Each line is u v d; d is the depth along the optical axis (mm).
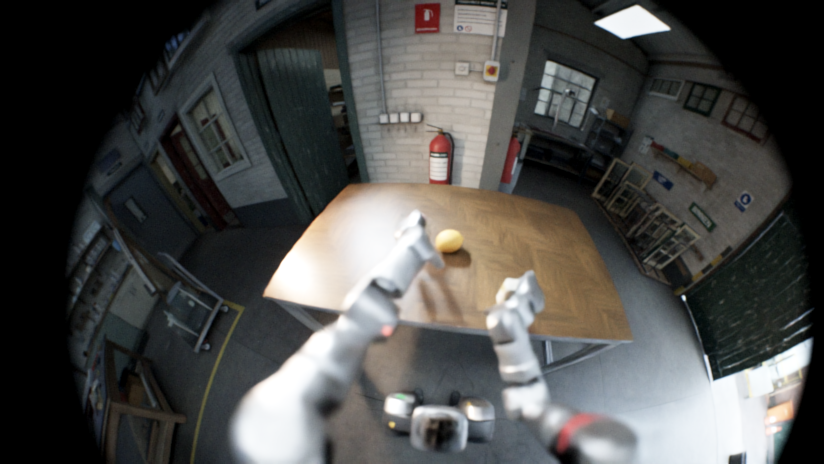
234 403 857
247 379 984
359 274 566
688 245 1200
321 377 135
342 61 557
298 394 111
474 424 410
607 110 1923
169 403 604
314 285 539
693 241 1124
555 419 166
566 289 561
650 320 1374
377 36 438
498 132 970
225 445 653
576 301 536
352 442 882
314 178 1793
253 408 82
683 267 1441
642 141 1757
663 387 967
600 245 1984
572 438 113
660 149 1326
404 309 505
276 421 84
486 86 712
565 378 1118
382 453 865
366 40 457
